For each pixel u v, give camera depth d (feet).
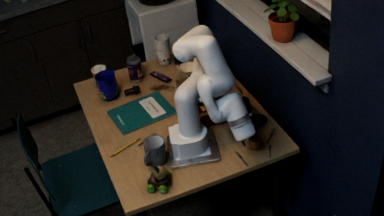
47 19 9.681
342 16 4.905
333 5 4.993
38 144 10.622
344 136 5.616
